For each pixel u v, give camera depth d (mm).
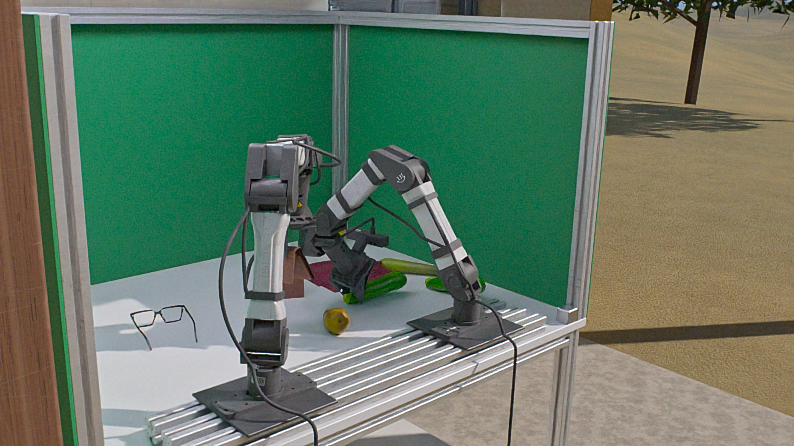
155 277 2226
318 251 1957
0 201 533
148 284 2169
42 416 586
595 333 3969
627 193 7078
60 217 1043
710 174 8046
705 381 3474
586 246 1950
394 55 2388
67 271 1065
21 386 570
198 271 2286
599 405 3234
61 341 1086
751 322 4161
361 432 1551
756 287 4706
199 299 2072
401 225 2492
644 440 2973
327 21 2452
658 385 3420
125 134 2125
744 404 3266
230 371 1673
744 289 4666
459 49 2193
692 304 4401
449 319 1840
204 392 1482
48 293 1093
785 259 5271
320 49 2506
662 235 5764
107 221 2143
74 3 2081
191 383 1614
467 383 1758
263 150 1455
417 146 2380
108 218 2143
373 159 1805
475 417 3114
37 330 570
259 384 1431
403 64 2366
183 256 2328
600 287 4636
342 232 2571
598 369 3561
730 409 3222
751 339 3940
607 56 1838
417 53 2315
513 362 1743
